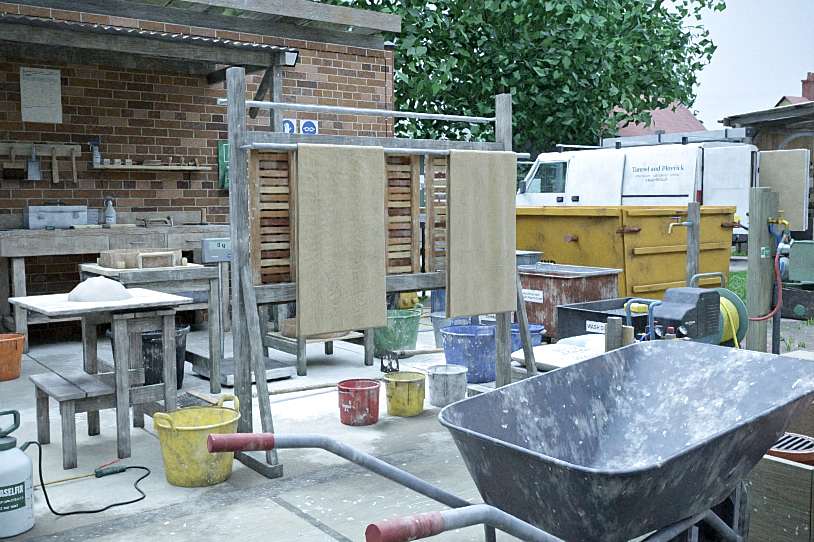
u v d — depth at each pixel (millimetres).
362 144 3676
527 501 1783
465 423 2042
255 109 6621
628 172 14088
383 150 3564
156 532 2698
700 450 1699
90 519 2813
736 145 13637
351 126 8252
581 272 6100
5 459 2666
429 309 8121
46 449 3614
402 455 3495
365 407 3942
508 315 4277
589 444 2236
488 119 4305
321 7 7774
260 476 3239
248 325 3316
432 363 5445
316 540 2625
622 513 1635
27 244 5847
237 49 6135
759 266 5429
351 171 3477
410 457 3467
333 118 8120
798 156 13464
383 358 5165
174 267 4627
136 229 6308
